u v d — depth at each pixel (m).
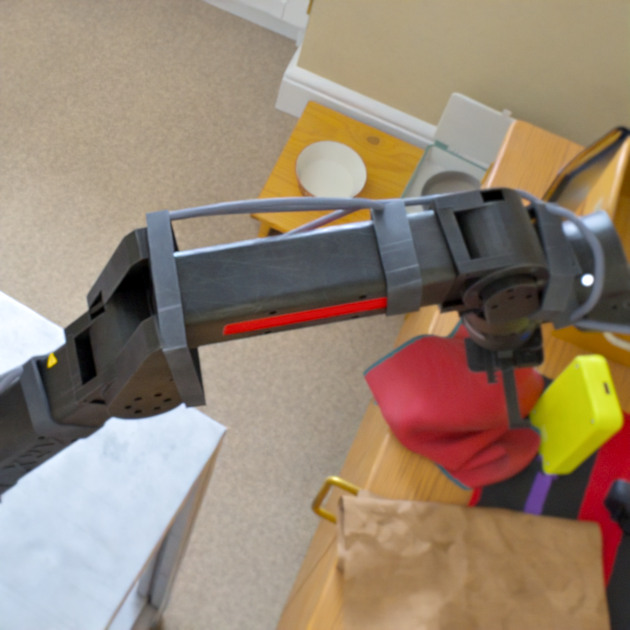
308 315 0.784
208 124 2.223
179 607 1.775
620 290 0.842
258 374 1.976
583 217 0.857
